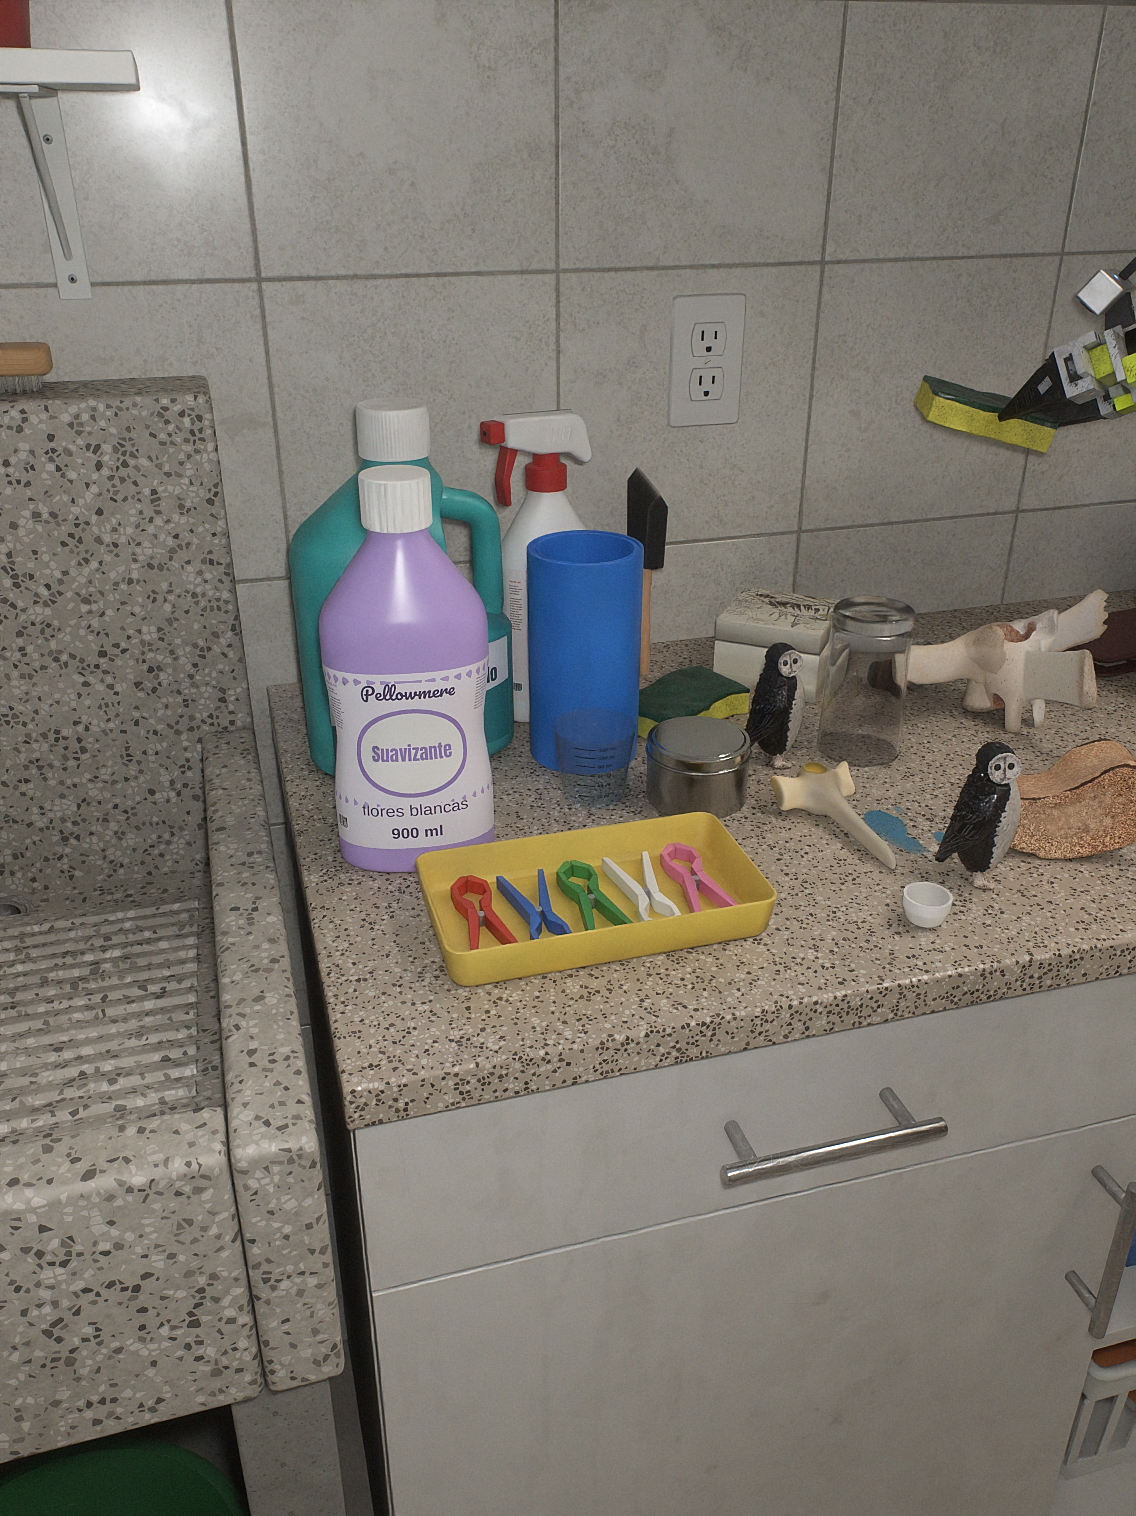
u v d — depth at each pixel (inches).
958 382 47.98
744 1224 33.04
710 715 42.03
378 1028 28.18
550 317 42.54
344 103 38.00
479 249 40.93
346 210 39.31
